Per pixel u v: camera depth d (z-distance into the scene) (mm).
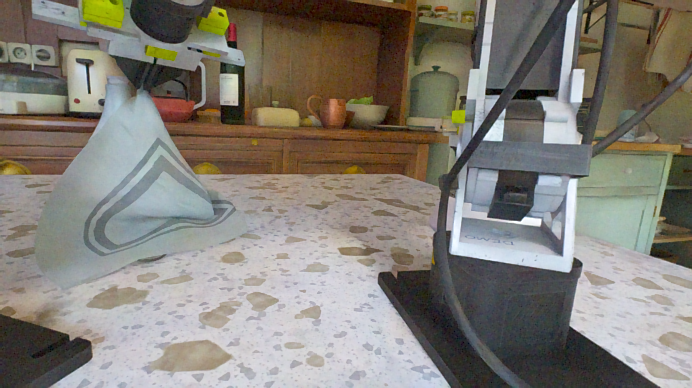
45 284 339
